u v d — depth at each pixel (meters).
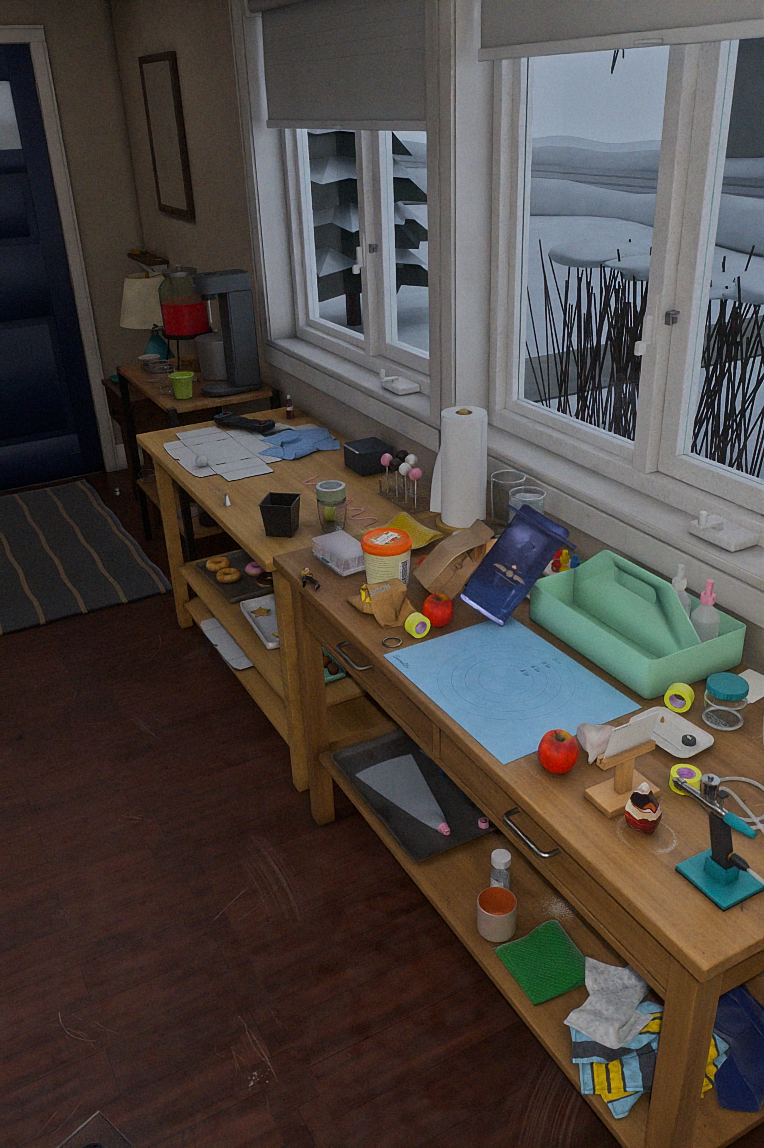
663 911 1.253
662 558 1.921
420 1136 1.808
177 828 2.601
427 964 2.164
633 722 1.378
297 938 2.245
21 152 4.387
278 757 2.866
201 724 3.032
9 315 4.630
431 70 2.212
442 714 1.669
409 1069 1.933
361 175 2.865
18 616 3.710
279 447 3.097
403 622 1.963
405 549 2.042
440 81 2.192
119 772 2.829
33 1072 1.957
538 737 1.597
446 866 2.108
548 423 2.393
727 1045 1.649
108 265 4.760
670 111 1.772
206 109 3.575
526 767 1.530
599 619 1.936
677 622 1.729
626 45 1.746
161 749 2.922
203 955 2.210
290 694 2.564
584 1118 1.828
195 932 2.272
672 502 2.024
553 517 2.242
